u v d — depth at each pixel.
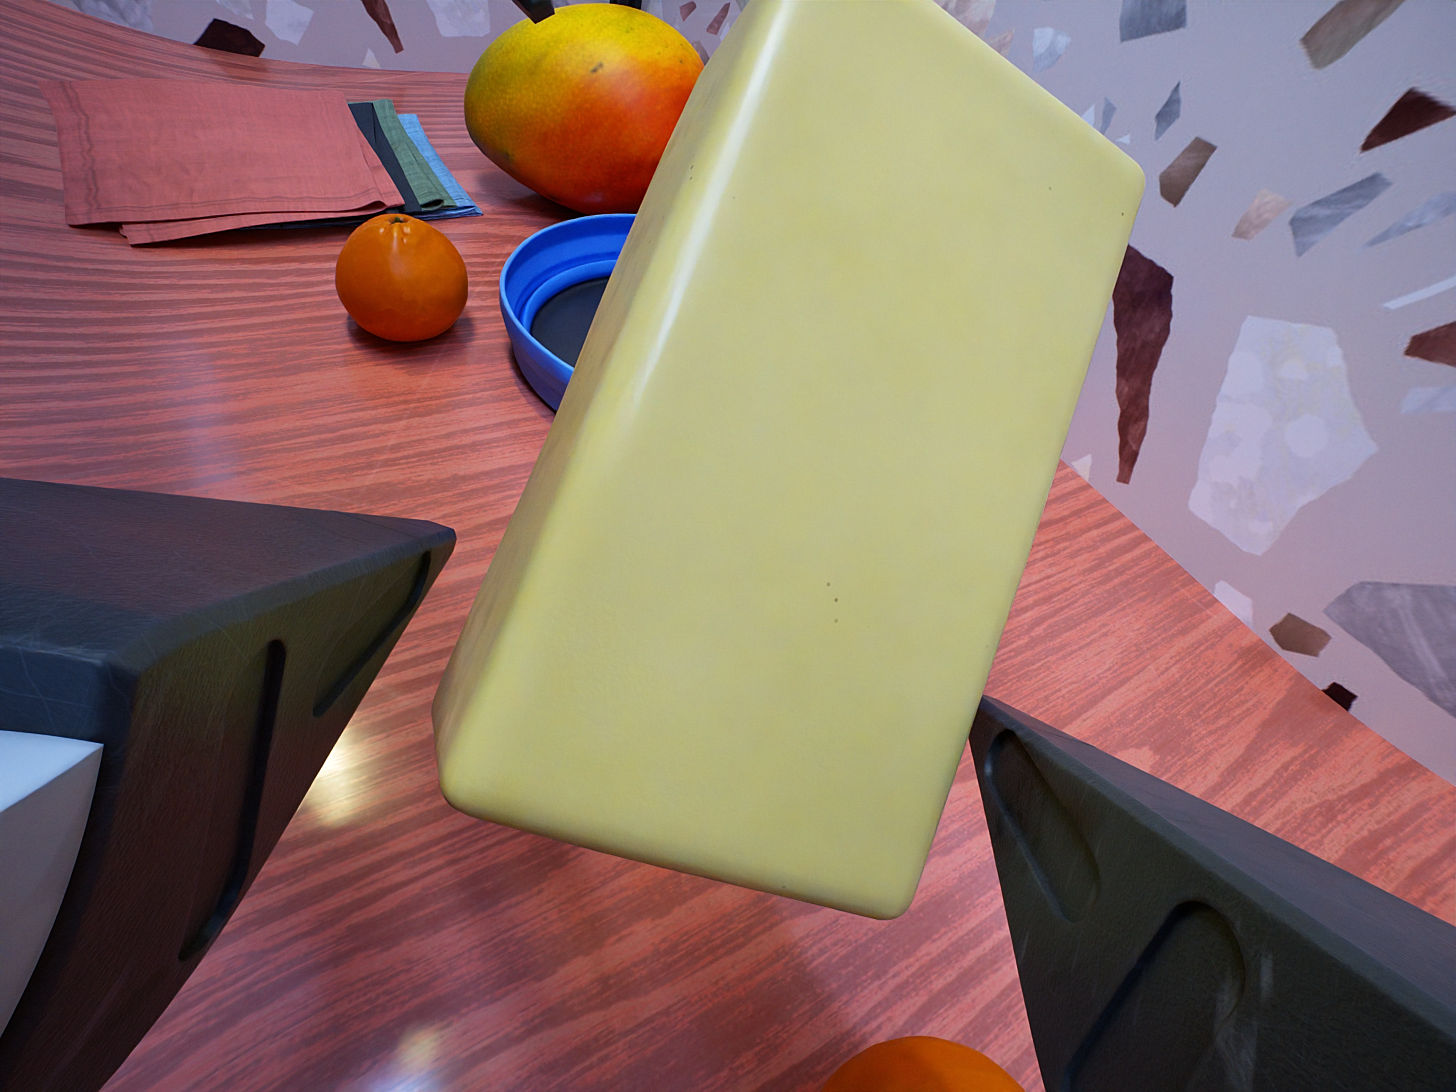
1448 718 0.312
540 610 0.071
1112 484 0.399
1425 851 0.292
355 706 0.072
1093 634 0.332
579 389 0.089
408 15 0.572
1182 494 0.370
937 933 0.229
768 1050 0.198
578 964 0.203
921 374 0.085
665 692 0.075
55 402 0.293
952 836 0.252
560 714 0.071
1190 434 0.359
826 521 0.081
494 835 0.221
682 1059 0.193
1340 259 0.298
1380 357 0.296
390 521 0.084
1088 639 0.329
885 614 0.084
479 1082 0.181
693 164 0.078
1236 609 0.361
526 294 0.395
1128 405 0.381
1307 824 0.287
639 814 0.074
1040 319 0.091
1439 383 0.287
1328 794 0.300
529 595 0.071
